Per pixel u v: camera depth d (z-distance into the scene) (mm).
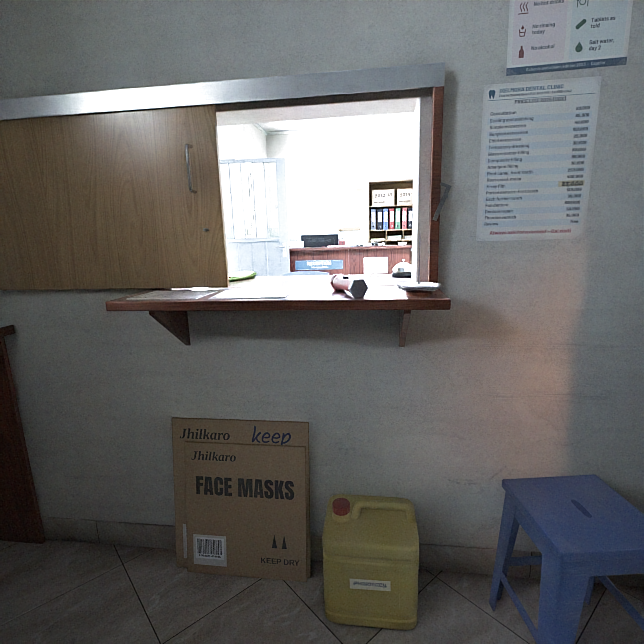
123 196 1267
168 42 1184
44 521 1623
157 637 1227
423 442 1349
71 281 1354
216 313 1347
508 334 1236
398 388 1320
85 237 1313
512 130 1115
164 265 1298
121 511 1576
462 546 1410
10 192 1314
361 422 1363
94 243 1314
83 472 1560
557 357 1232
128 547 1586
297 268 5216
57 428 1531
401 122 6575
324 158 6930
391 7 1091
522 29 1061
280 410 1393
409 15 1089
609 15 1030
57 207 1304
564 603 959
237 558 1430
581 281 1176
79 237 1316
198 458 1431
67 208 1300
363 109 1222
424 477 1376
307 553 1411
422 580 1396
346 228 7117
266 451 1396
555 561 963
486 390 1283
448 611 1280
